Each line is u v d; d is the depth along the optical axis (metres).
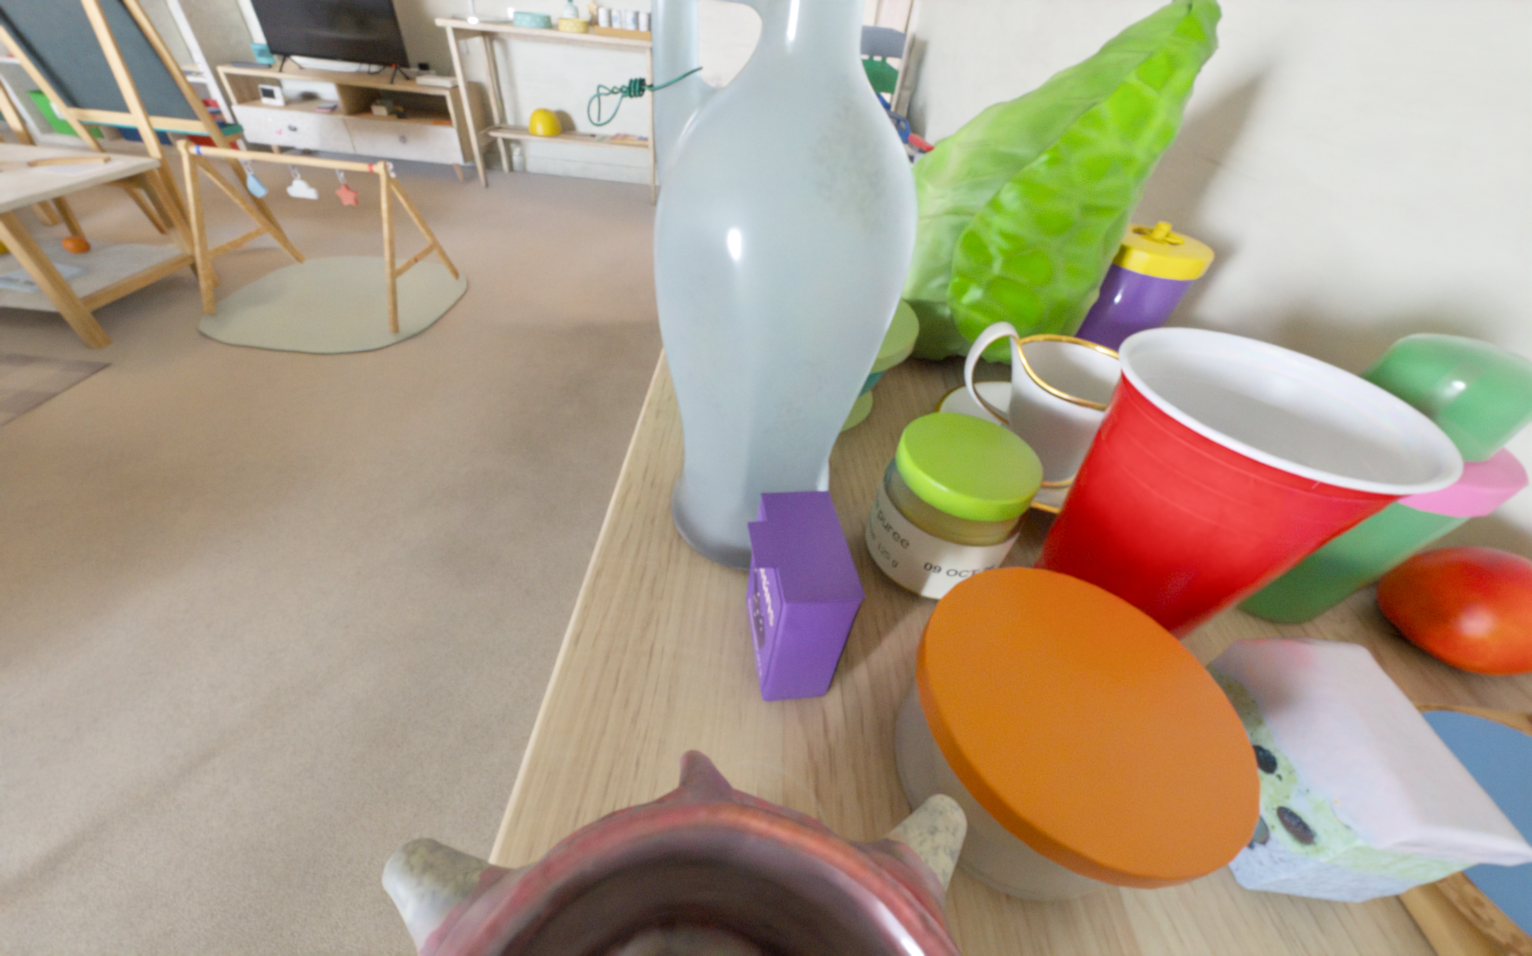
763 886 0.110
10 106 1.783
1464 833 0.136
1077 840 0.130
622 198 3.183
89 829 0.807
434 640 1.069
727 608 0.244
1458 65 0.311
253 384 1.620
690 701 0.211
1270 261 0.413
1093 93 0.298
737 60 2.400
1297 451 0.211
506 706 0.986
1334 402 0.201
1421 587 0.245
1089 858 0.128
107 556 1.150
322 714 0.951
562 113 3.212
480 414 1.600
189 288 2.010
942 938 0.086
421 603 1.126
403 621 1.093
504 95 3.169
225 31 2.901
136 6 1.701
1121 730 0.151
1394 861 0.153
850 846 0.094
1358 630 0.263
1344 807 0.152
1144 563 0.201
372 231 2.535
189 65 3.091
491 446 1.500
